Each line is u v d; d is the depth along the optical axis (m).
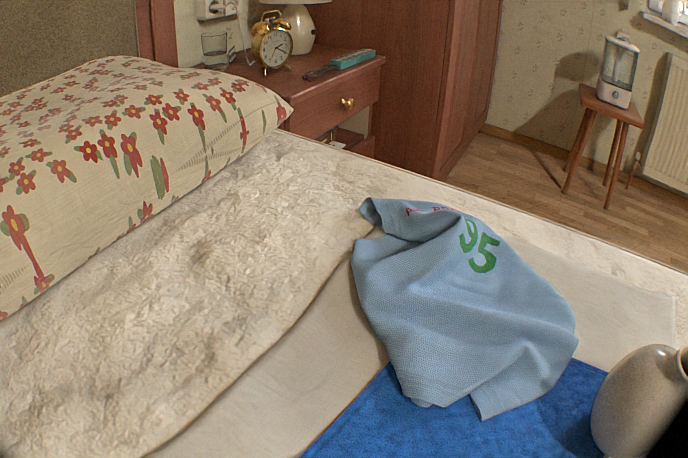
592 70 1.526
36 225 0.311
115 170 0.390
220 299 0.401
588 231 1.298
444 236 0.409
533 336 0.324
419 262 0.400
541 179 1.635
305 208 0.546
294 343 0.350
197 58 1.060
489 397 0.281
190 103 0.486
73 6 0.633
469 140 1.696
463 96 1.361
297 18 1.070
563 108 1.706
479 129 1.866
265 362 0.330
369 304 0.372
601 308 0.357
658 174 1.377
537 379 0.287
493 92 1.910
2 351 0.284
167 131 0.448
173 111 0.463
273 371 0.322
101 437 0.240
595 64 1.503
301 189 0.585
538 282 0.383
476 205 0.556
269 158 0.664
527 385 0.286
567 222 1.355
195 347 0.343
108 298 0.384
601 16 1.377
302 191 0.580
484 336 0.341
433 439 0.255
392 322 0.348
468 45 1.241
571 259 0.444
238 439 0.259
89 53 0.710
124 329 0.350
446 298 0.382
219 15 1.020
